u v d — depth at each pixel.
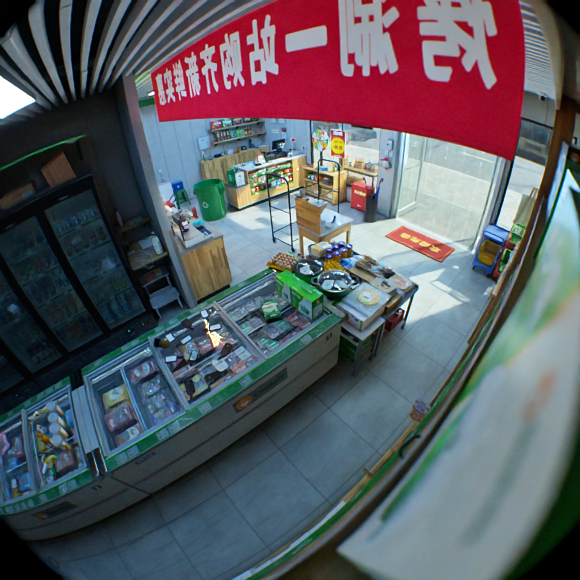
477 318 3.073
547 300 0.115
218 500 1.737
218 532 1.520
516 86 0.363
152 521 1.528
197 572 1.220
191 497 1.742
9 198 1.721
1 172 1.734
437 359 2.684
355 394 2.477
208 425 1.712
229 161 6.760
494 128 0.455
